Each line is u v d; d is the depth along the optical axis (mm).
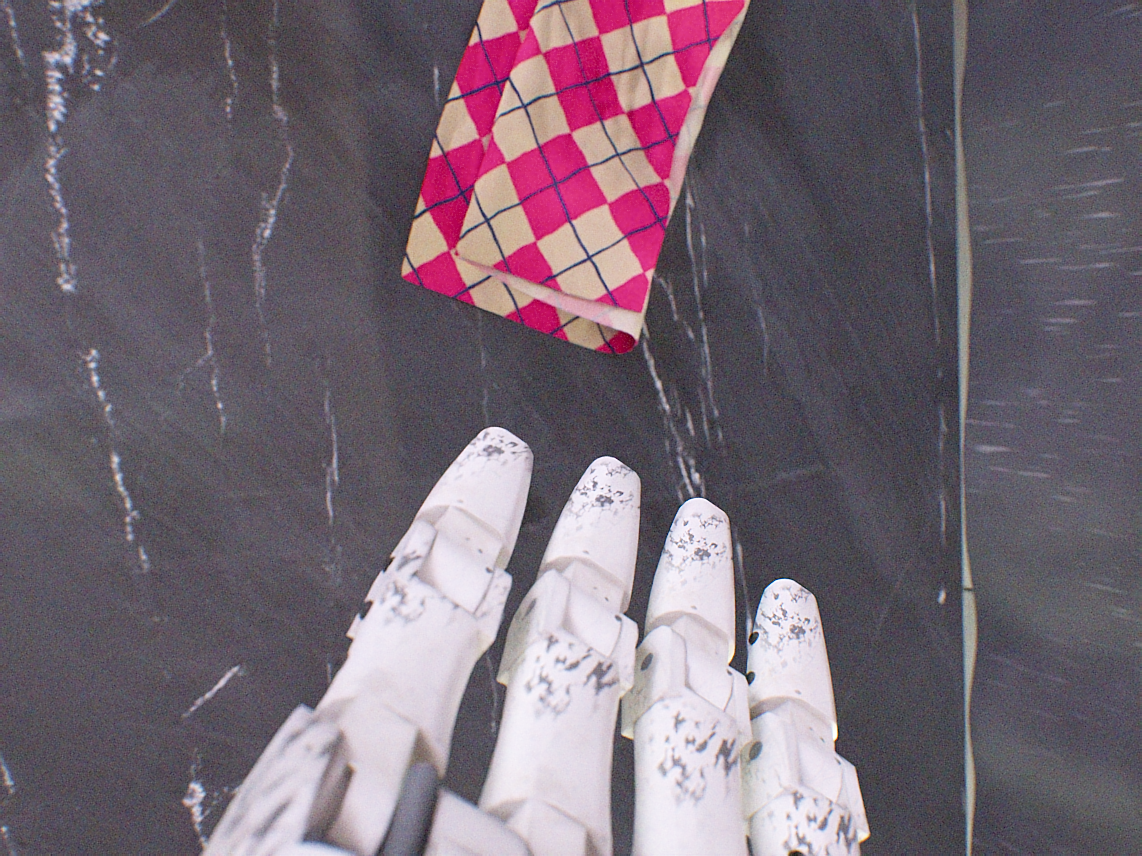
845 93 450
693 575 137
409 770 77
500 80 337
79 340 267
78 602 273
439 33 323
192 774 297
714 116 401
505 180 335
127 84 268
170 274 279
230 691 302
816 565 470
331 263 308
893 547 507
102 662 278
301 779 68
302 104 298
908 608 521
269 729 310
